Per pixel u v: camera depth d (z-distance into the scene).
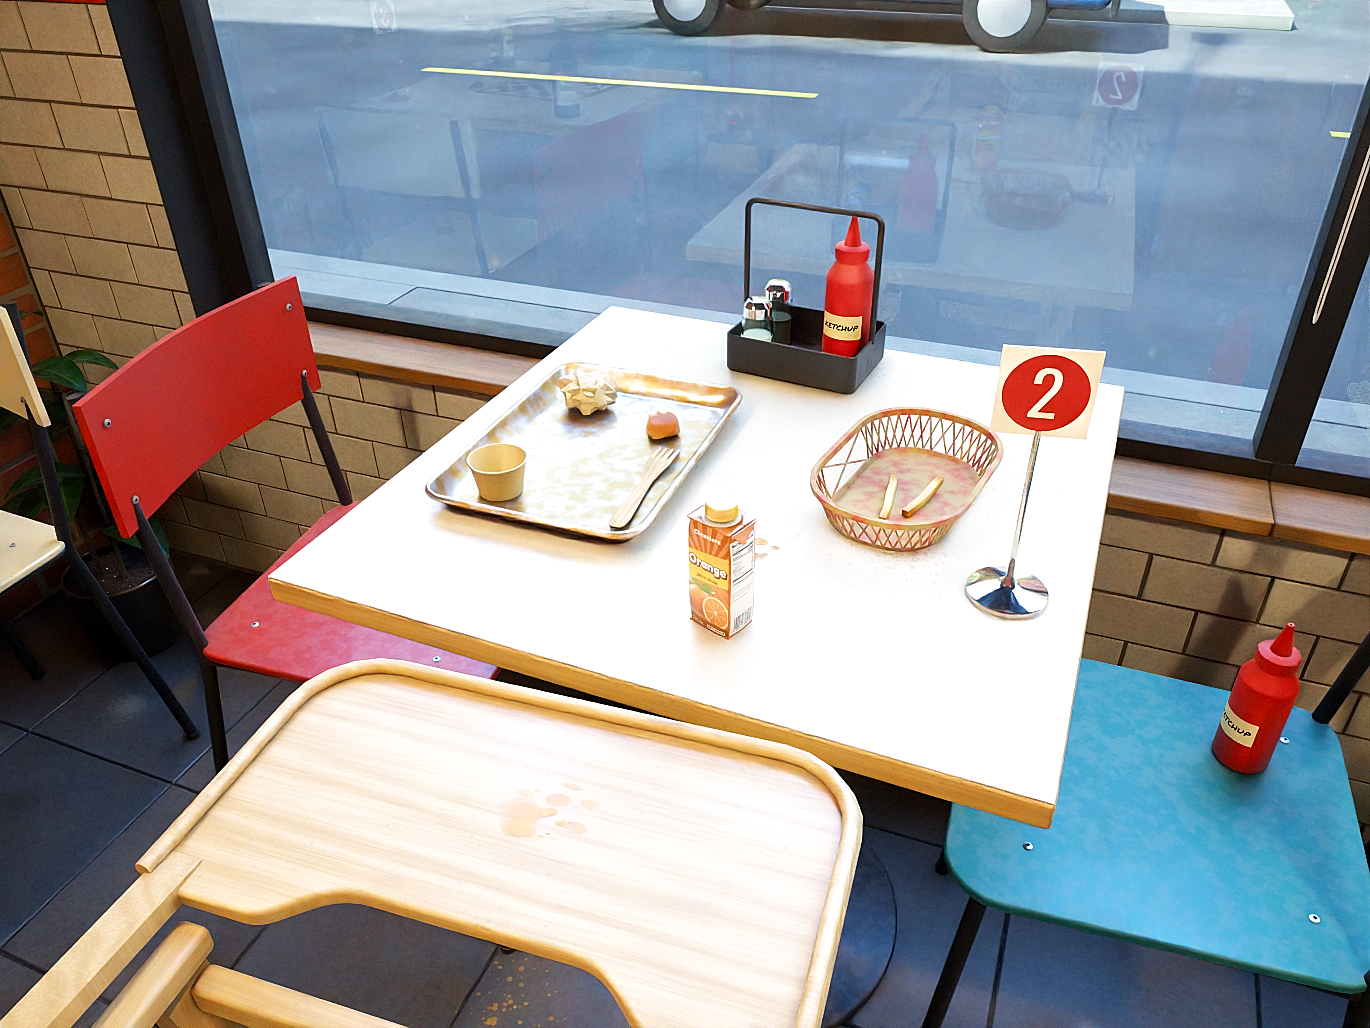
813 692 0.810
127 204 1.765
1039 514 1.018
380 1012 1.368
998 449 1.037
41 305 1.990
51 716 1.838
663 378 1.229
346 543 0.987
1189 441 1.414
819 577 0.935
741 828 0.701
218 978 0.653
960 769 0.742
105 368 2.014
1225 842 1.031
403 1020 1.358
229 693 1.885
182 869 0.673
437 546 0.982
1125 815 1.061
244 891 0.662
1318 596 1.344
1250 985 1.386
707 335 1.389
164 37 1.665
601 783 0.735
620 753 0.759
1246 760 1.094
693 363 1.316
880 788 1.683
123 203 1.767
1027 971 1.408
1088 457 1.109
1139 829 1.046
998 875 1.002
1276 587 1.359
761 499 1.045
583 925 0.639
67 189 1.801
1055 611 0.891
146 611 1.903
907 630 0.872
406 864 0.679
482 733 0.778
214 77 1.712
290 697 0.797
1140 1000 1.371
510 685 0.807
